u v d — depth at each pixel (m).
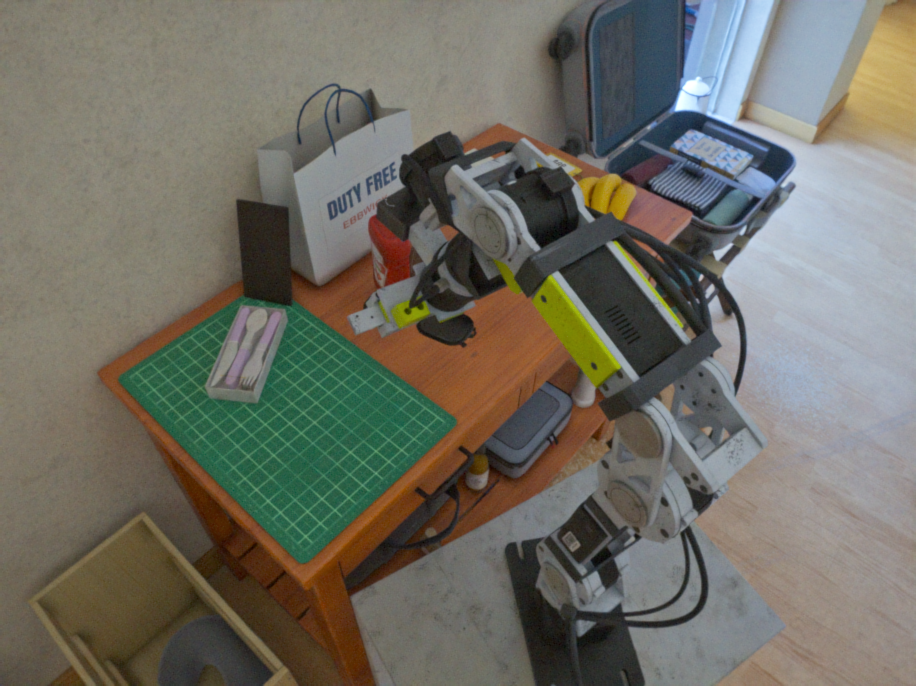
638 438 0.463
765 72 2.982
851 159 2.946
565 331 0.488
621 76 1.659
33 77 0.749
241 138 1.036
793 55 2.853
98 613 1.258
